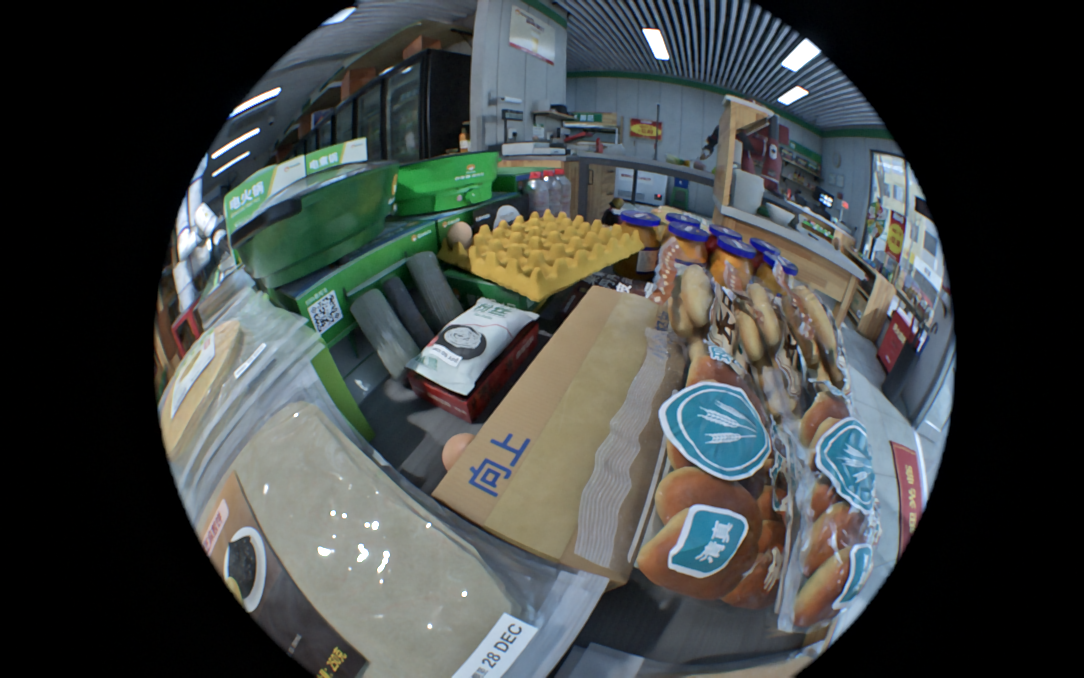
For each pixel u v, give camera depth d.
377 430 0.302
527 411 0.218
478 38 1.045
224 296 0.253
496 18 0.952
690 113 3.487
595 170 2.127
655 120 3.882
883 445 0.764
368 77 1.639
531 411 0.218
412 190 0.444
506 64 1.387
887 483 0.563
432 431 0.309
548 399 0.227
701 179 1.191
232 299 0.277
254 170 2.853
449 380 0.303
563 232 0.553
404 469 0.267
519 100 1.602
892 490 0.505
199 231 0.309
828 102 1.069
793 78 1.137
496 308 0.376
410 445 0.292
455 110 1.847
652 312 0.328
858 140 1.100
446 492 0.163
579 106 4.235
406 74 1.484
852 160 1.517
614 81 3.618
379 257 0.371
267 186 0.309
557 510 0.158
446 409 0.328
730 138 0.574
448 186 0.462
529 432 0.203
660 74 3.163
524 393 0.231
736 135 1.453
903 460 0.587
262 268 0.211
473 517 0.151
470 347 0.320
